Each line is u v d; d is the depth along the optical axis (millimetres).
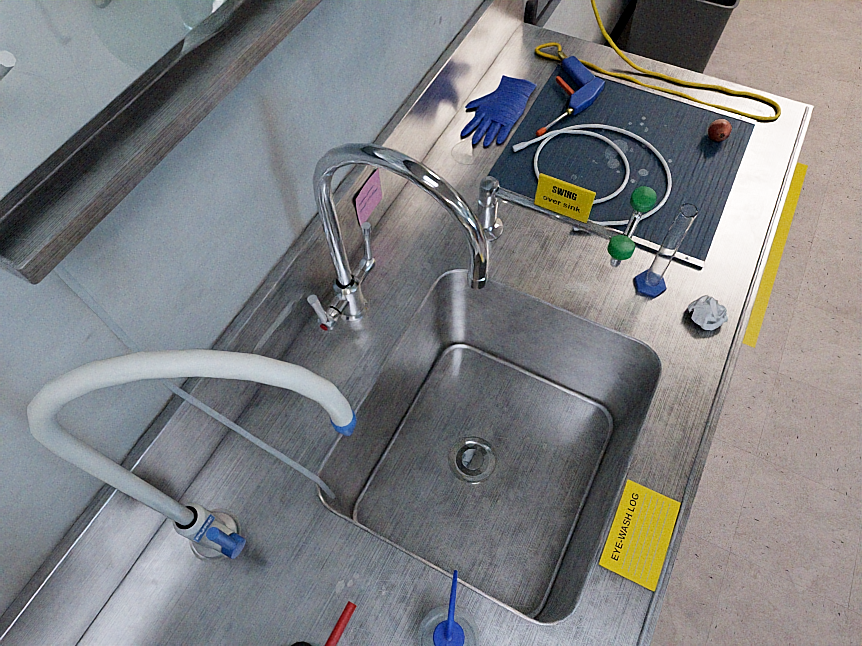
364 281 978
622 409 1107
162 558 820
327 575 805
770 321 2011
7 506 604
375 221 1089
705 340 969
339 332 991
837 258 2131
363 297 1017
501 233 1081
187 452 827
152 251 644
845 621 1563
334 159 680
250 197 762
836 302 2042
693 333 976
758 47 2714
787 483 1743
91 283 587
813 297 2053
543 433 1147
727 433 1821
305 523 839
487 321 1140
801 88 2573
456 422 1162
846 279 2087
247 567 812
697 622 1569
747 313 992
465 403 1181
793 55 2681
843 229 2195
